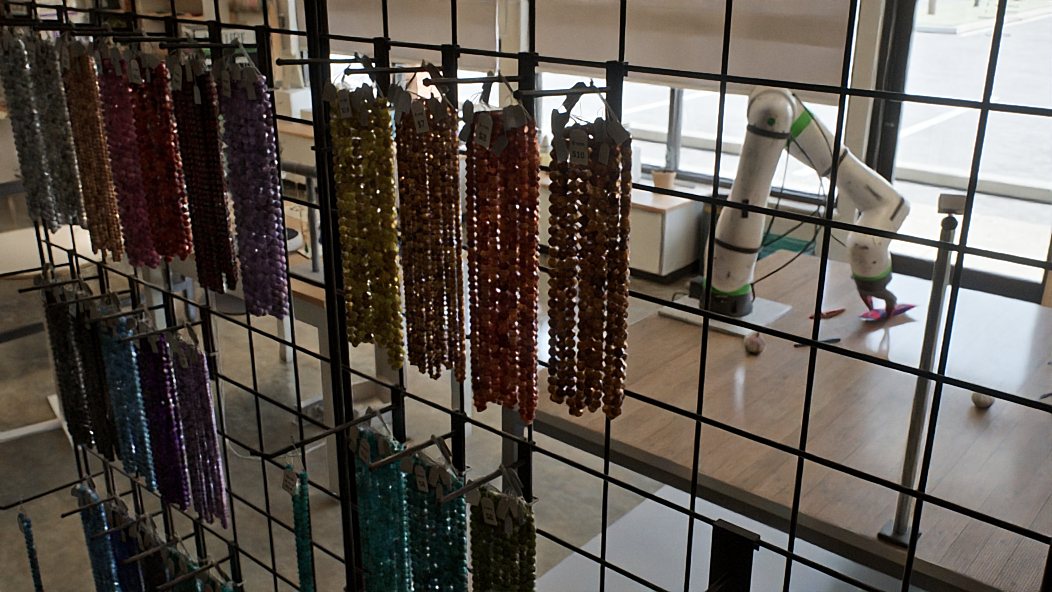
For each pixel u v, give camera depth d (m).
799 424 2.205
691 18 5.464
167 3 8.655
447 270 0.749
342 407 0.930
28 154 1.180
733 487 1.963
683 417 2.236
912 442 1.724
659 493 2.996
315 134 0.842
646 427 2.190
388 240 0.784
